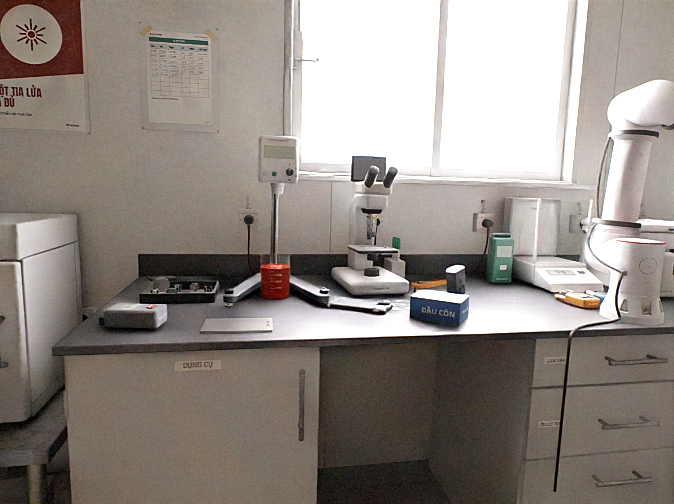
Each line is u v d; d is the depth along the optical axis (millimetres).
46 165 1555
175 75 1583
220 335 1031
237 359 1054
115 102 1566
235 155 1661
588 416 1252
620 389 1259
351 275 1507
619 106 1329
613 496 1306
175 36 1566
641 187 1329
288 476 1117
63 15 1498
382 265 1799
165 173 1626
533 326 1168
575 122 1885
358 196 1532
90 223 1605
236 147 1657
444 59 1787
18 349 1166
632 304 1220
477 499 1494
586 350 1222
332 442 1887
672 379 1302
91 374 1000
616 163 1346
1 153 1525
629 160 1318
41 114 1526
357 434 1902
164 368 1027
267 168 1297
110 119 1570
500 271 1692
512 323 1189
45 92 1519
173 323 1108
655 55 1907
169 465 1060
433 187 1813
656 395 1284
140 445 1041
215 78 1608
